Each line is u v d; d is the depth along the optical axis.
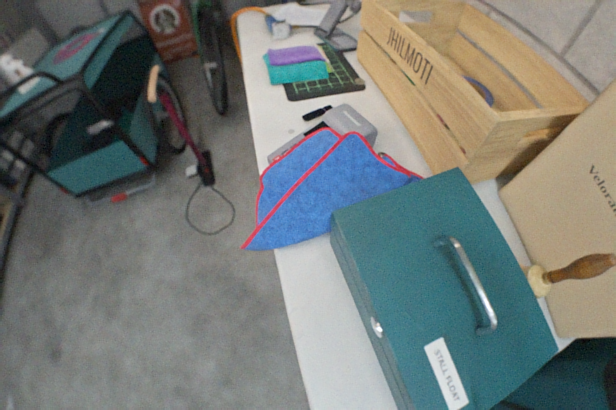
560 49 0.286
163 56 1.913
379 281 0.217
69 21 1.521
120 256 1.113
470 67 0.468
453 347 0.183
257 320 0.961
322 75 0.482
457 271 0.214
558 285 0.240
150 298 1.012
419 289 0.210
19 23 1.263
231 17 2.146
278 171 0.342
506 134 0.238
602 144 0.160
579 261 0.171
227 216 1.186
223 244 1.121
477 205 0.245
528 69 0.324
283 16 0.679
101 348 0.896
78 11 1.488
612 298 0.161
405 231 0.237
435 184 0.260
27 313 0.957
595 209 0.180
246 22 0.678
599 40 0.213
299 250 0.327
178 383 0.841
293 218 0.317
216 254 1.100
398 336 0.193
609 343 0.210
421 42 0.288
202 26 1.196
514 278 0.204
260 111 0.455
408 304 0.205
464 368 0.173
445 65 0.261
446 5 0.401
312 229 0.313
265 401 0.811
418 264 0.221
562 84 0.269
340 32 0.590
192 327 0.952
